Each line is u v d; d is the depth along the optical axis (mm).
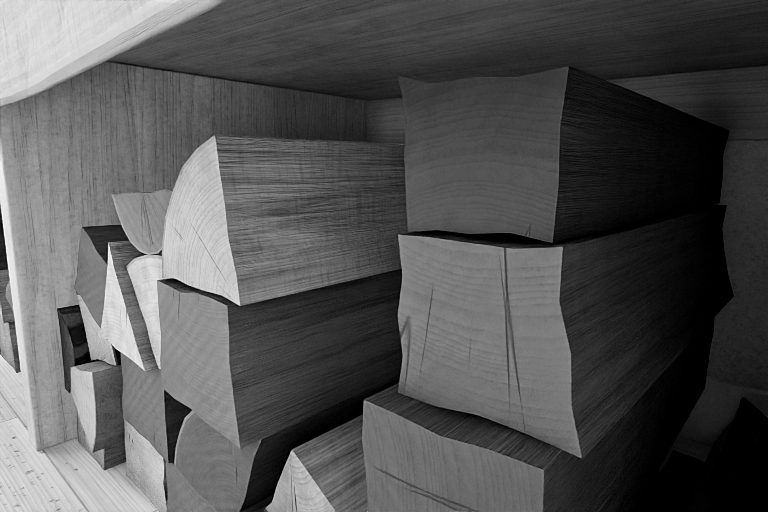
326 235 328
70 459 523
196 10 117
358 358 360
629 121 218
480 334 189
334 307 341
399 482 208
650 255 247
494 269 182
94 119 530
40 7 206
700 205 357
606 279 202
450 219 201
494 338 185
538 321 172
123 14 143
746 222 534
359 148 352
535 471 164
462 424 198
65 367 534
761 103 484
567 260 168
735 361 556
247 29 389
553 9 322
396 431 206
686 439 588
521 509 170
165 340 340
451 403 203
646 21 344
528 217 179
